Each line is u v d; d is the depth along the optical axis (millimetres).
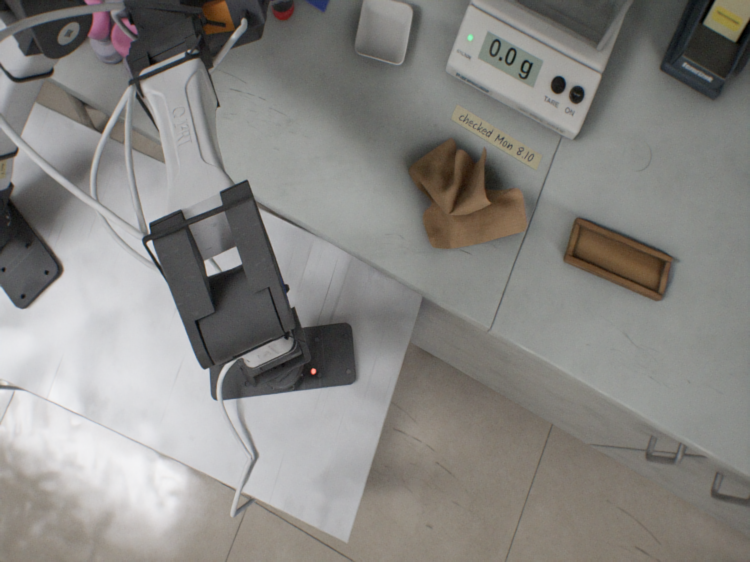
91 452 1948
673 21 1125
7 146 974
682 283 1086
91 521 1931
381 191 1099
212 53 1027
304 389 1102
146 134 1117
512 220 1069
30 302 1119
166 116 769
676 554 1926
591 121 1110
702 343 1077
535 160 1103
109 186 1142
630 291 1085
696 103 1113
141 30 866
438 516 1933
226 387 1102
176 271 689
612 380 1072
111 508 1934
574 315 1081
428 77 1117
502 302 1083
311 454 1102
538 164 1103
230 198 687
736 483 1293
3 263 1120
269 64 1118
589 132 1108
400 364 1116
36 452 1948
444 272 1087
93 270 1129
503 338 1087
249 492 1096
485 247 1091
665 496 1940
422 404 1962
